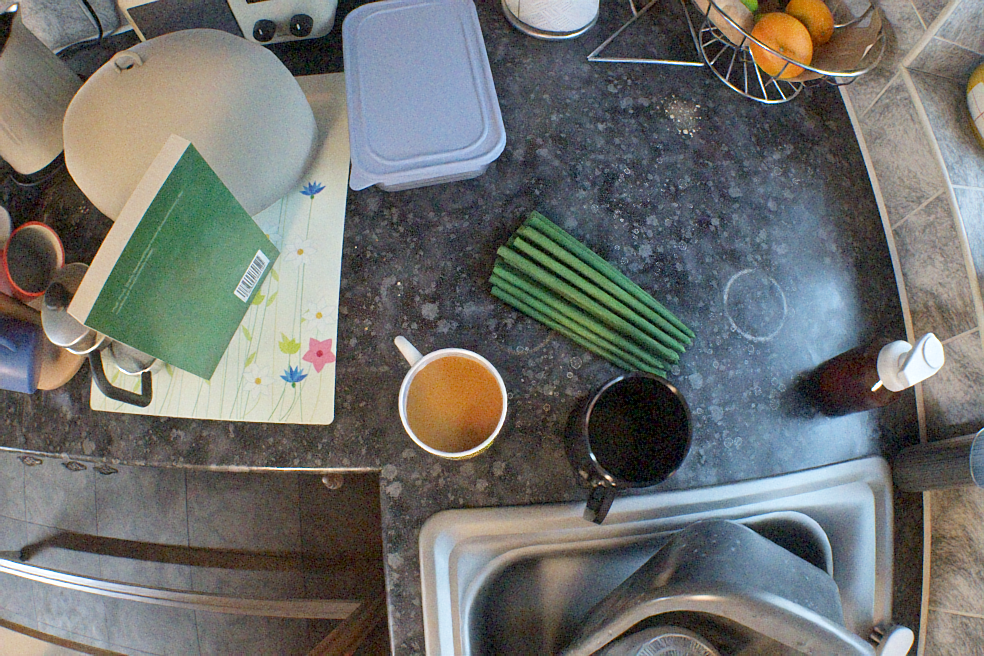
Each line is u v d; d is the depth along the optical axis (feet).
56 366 1.806
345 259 1.962
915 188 1.783
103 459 1.770
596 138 2.086
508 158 2.062
